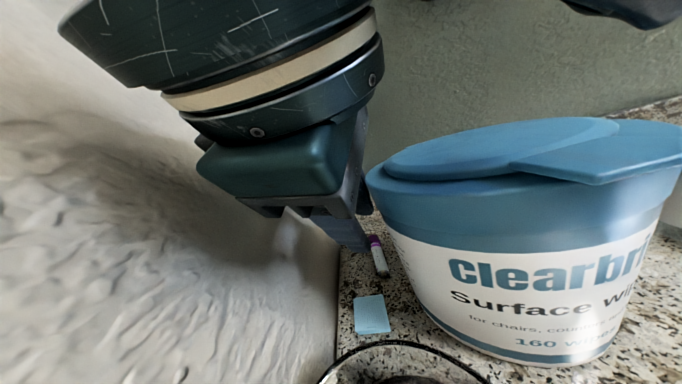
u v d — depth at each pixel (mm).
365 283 221
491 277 88
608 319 94
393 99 269
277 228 165
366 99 57
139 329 63
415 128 285
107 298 59
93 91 77
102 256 61
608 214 63
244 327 98
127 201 73
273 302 125
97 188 67
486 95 259
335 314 205
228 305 95
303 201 64
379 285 213
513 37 229
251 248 126
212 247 99
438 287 115
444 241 89
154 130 95
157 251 76
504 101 261
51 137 61
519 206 65
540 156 65
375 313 183
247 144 54
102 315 57
